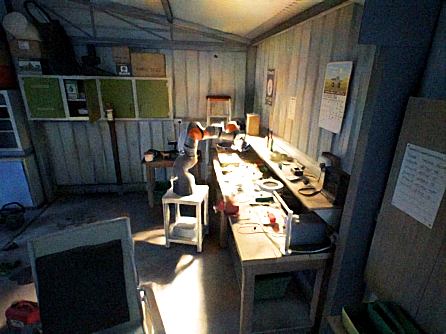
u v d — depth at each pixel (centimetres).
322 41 193.0
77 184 409.7
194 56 371.1
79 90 344.6
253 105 395.0
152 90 337.4
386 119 114.0
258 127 311.9
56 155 389.7
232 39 370.8
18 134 328.4
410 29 101.5
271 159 221.7
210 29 362.2
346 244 135.8
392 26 100.0
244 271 159.2
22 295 225.2
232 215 196.2
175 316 208.7
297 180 181.1
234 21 298.3
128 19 343.5
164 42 349.4
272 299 204.2
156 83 335.2
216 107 400.8
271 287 197.5
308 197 155.9
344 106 161.0
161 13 343.4
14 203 318.8
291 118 245.7
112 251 145.2
